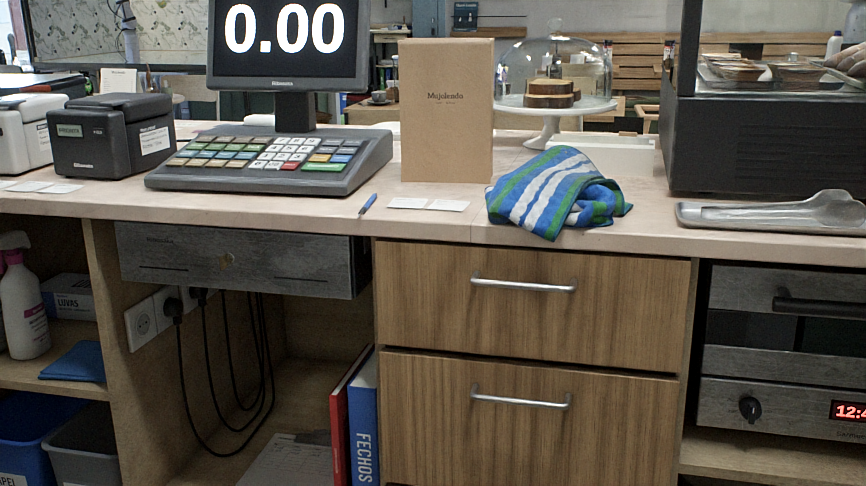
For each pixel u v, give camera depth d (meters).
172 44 6.874
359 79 1.380
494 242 1.105
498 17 6.682
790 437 1.229
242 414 1.818
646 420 1.135
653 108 4.042
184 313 1.575
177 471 1.600
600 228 1.076
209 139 1.433
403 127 1.323
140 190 1.316
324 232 1.165
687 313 1.091
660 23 6.387
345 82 1.385
